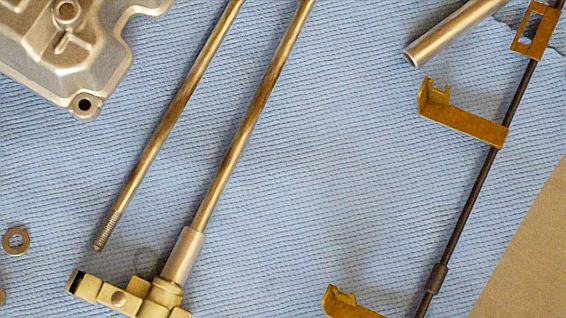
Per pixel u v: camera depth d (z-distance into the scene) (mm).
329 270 495
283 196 501
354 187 501
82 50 484
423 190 501
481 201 500
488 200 499
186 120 506
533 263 497
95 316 492
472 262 496
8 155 503
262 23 514
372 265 496
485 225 498
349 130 506
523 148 504
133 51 511
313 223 499
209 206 491
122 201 494
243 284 494
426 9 515
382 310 492
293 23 506
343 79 509
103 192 500
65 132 504
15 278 494
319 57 511
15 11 479
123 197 495
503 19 513
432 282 487
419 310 487
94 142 504
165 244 496
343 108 507
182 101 502
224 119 506
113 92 507
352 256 496
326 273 495
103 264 495
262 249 497
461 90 509
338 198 501
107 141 504
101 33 487
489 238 497
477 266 495
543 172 503
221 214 498
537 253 498
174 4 515
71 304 492
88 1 488
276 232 498
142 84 509
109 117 506
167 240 496
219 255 495
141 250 496
